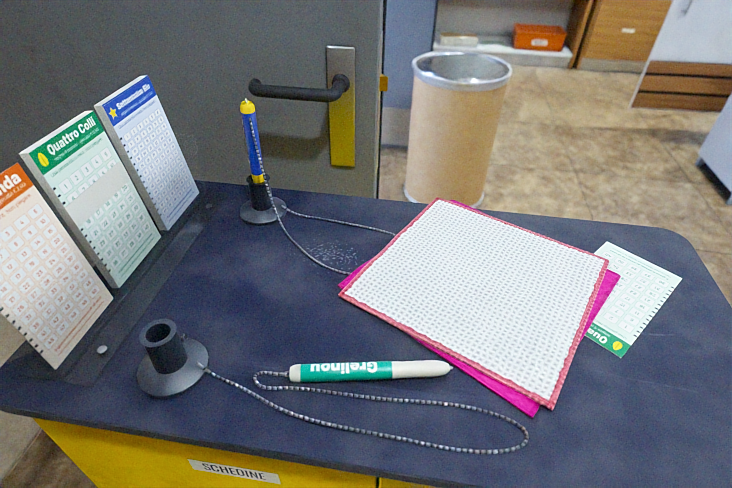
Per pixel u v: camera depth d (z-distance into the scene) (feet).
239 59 2.303
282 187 2.792
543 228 1.743
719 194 7.752
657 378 1.229
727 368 1.257
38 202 1.156
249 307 1.405
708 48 8.623
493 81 5.858
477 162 6.692
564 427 1.115
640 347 1.309
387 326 1.355
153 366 1.193
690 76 8.966
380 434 1.087
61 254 1.223
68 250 1.245
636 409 1.156
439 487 1.037
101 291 1.360
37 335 1.153
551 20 13.256
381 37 2.187
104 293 1.372
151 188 1.583
